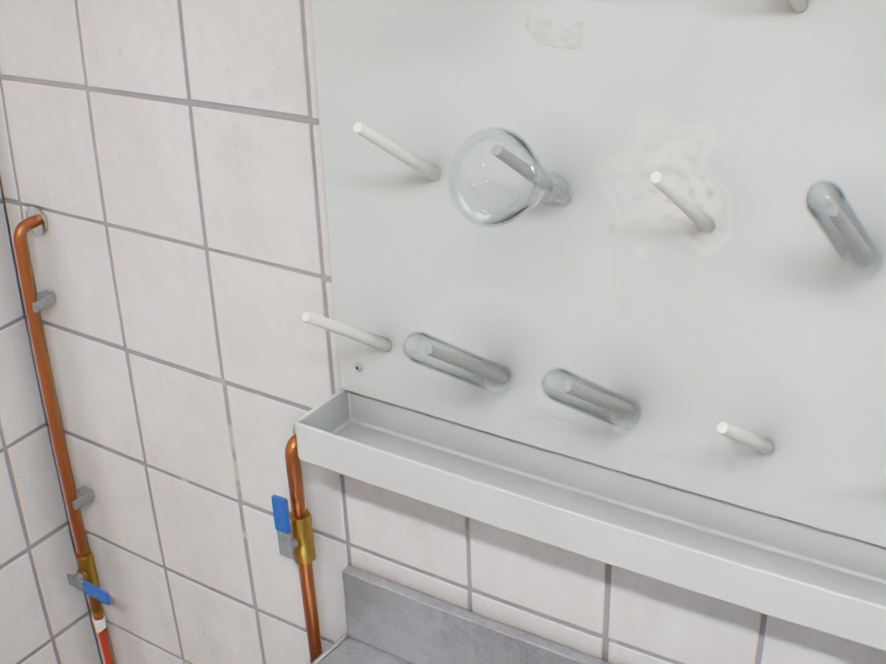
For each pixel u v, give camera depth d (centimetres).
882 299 84.3
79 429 149.4
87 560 154.3
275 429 128.2
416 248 106.3
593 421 102.9
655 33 86.2
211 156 117.8
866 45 78.0
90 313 138.7
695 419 97.2
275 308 121.0
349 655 130.2
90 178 129.5
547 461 108.5
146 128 121.5
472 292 104.7
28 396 149.7
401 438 116.9
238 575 142.3
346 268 111.7
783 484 94.8
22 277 137.4
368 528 126.1
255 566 139.7
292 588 137.5
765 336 90.8
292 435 123.7
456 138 99.5
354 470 110.9
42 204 136.0
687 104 87.1
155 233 126.9
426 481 106.3
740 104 84.8
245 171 116.1
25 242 136.1
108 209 129.7
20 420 149.3
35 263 141.2
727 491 98.1
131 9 116.3
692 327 94.1
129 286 132.7
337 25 101.6
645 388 98.7
